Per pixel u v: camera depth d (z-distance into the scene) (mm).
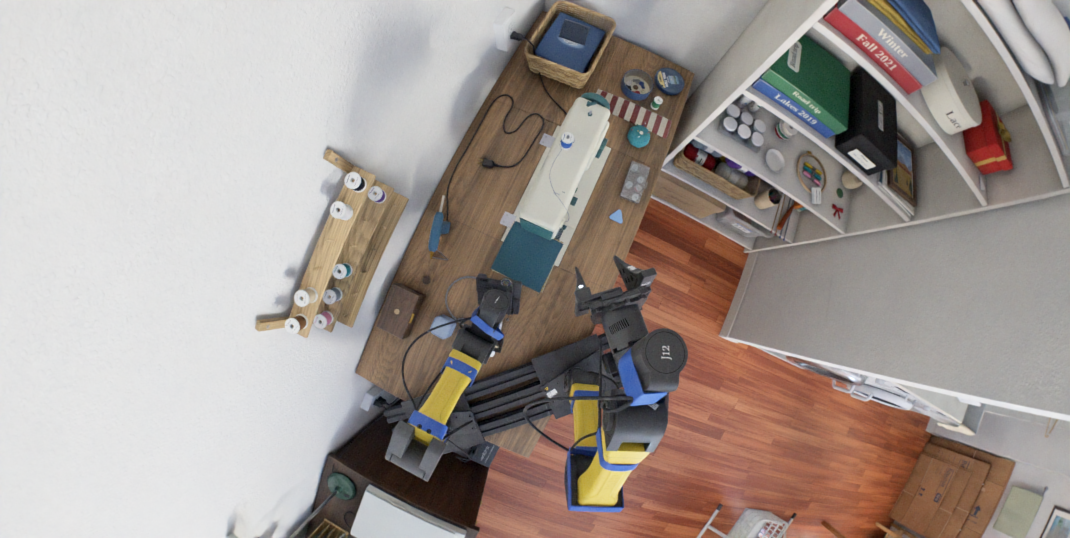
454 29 645
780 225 1284
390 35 473
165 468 268
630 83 1028
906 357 581
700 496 1609
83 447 130
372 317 951
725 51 896
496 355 964
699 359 1685
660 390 341
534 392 922
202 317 331
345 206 505
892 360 628
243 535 487
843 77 617
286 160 401
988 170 362
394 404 1554
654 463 1634
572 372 790
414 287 980
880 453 1600
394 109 607
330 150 470
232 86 259
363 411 1174
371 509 862
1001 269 335
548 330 970
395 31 479
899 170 656
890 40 336
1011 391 226
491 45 864
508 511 1607
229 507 435
